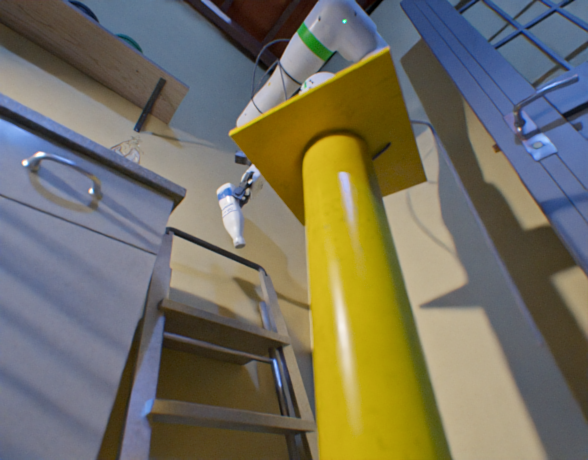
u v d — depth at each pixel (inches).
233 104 70.56
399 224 46.49
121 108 48.05
